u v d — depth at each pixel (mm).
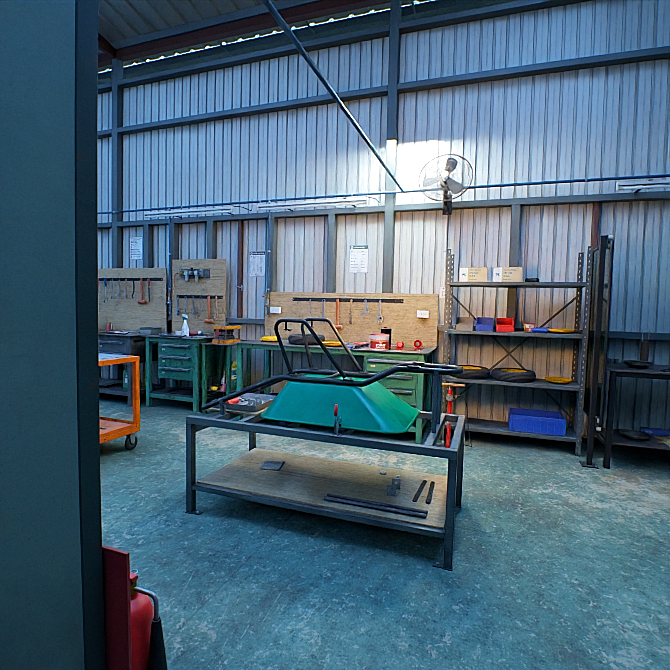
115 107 5680
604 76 3890
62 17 879
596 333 3382
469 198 4343
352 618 1681
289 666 1443
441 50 4361
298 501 2300
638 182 3444
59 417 920
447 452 1987
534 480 3128
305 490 2431
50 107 867
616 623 1672
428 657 1494
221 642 1539
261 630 1604
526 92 4115
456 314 4447
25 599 861
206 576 1921
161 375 5004
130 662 1042
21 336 836
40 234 862
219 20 5086
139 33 5496
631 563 2087
